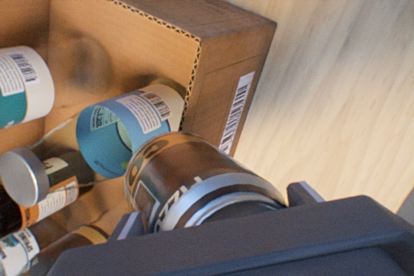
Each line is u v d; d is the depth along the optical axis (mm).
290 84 360
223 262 98
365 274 88
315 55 341
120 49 444
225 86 312
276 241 103
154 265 102
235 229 113
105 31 448
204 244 108
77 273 105
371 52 317
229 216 163
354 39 321
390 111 323
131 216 176
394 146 330
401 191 338
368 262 92
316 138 363
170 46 409
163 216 169
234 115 358
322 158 366
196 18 289
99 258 111
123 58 446
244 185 169
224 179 170
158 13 275
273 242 102
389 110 323
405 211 1255
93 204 557
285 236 104
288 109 368
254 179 175
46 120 553
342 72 333
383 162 338
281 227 109
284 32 348
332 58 334
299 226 108
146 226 185
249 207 166
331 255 97
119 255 110
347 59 328
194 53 397
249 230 111
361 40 318
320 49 337
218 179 170
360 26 316
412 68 306
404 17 298
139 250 111
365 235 98
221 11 328
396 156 331
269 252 98
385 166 339
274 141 386
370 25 312
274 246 101
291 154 381
